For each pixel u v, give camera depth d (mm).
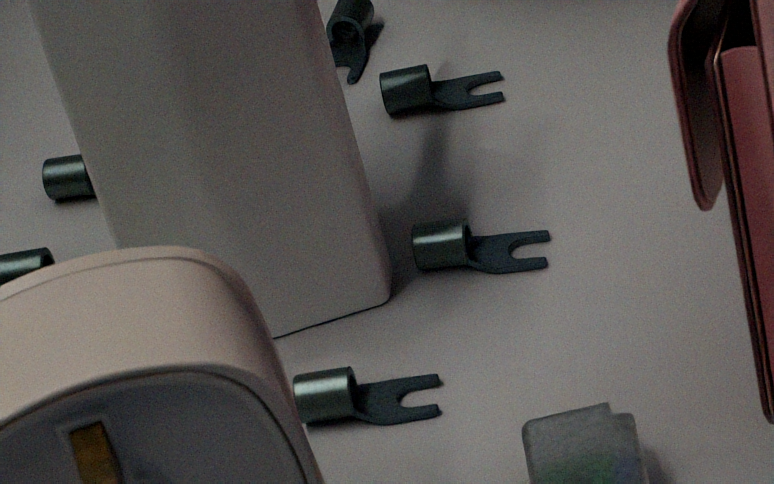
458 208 364
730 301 334
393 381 332
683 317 333
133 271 270
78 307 265
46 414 254
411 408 327
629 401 321
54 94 417
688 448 312
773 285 286
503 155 373
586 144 371
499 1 411
